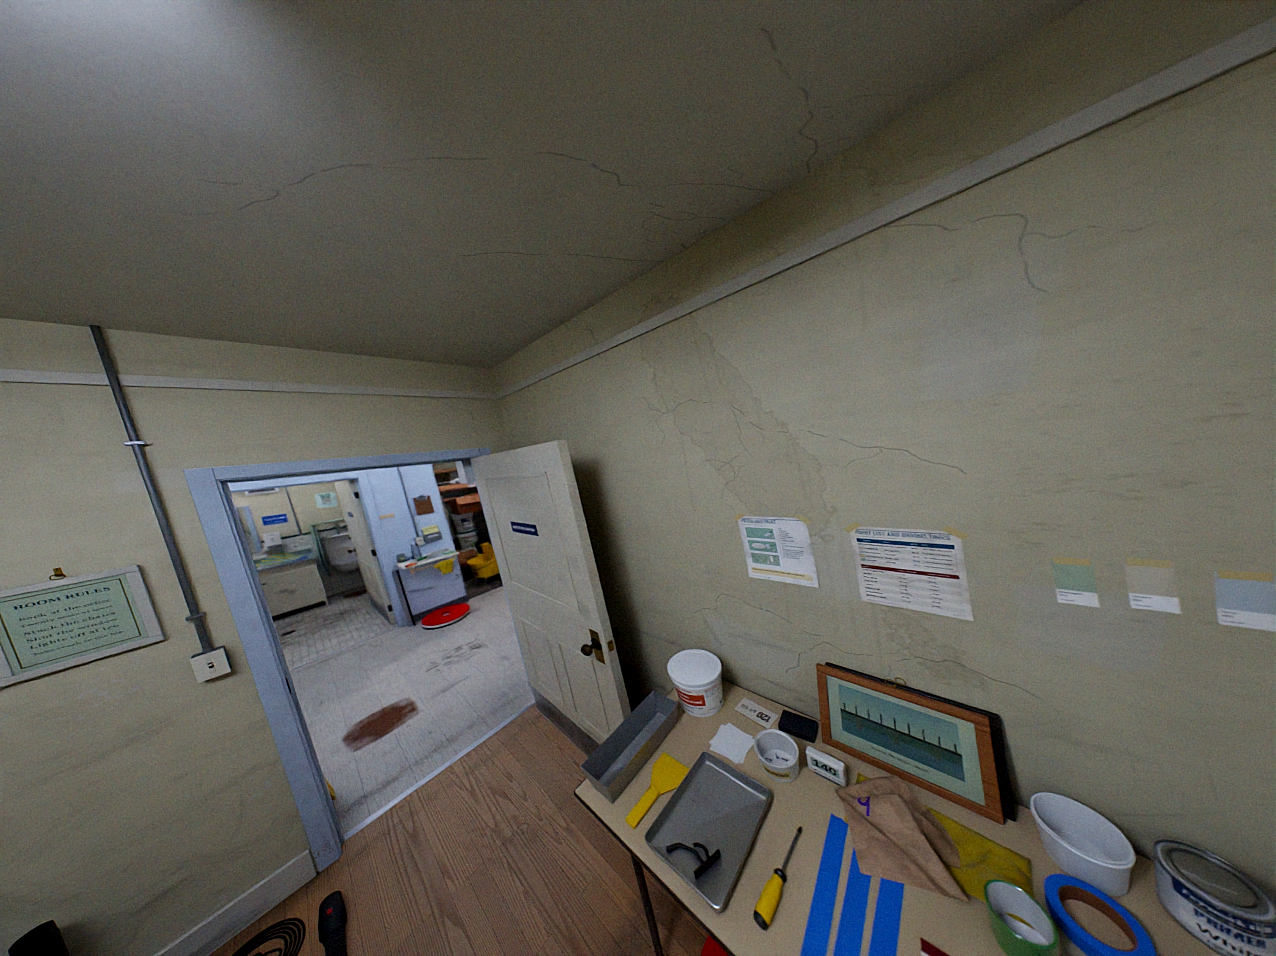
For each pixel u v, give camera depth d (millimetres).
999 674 742
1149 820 641
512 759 1657
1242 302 480
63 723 951
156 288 904
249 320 1123
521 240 892
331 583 4601
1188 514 544
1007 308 625
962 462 710
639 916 1042
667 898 1075
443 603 3595
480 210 772
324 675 2618
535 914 1076
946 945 564
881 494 818
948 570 762
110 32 416
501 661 2512
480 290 1114
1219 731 568
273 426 1313
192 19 413
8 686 902
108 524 1034
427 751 1769
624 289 1207
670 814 814
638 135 637
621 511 1472
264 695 1216
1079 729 678
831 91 598
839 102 620
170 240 748
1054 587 659
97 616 996
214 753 1132
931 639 812
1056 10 517
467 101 542
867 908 618
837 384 831
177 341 1166
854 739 908
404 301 1124
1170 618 577
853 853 700
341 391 1466
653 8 456
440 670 2493
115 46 429
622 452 1390
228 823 1137
